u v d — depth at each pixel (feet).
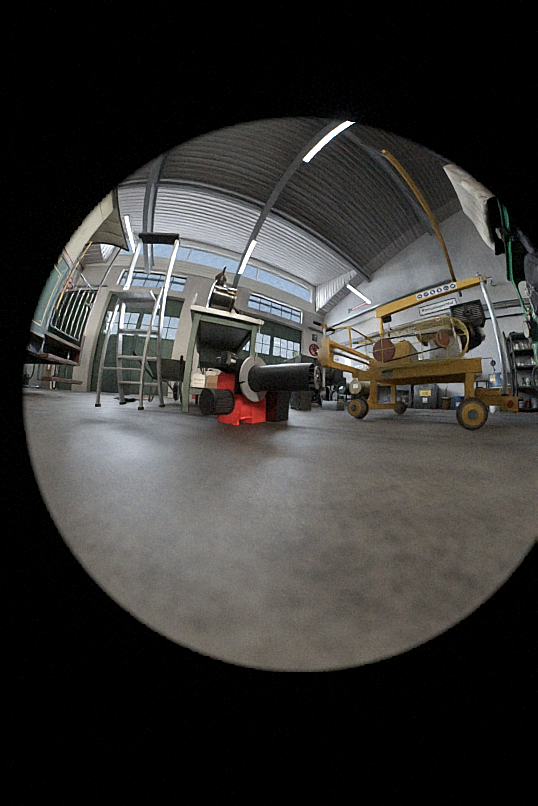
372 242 13.856
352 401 3.877
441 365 2.735
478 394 2.658
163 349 14.739
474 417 1.619
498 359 7.432
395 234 12.248
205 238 14.266
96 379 9.607
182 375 6.208
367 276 19.004
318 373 1.929
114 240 2.660
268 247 17.107
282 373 1.875
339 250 15.881
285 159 4.709
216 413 2.028
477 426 1.581
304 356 11.884
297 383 1.819
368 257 16.147
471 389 2.173
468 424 1.708
